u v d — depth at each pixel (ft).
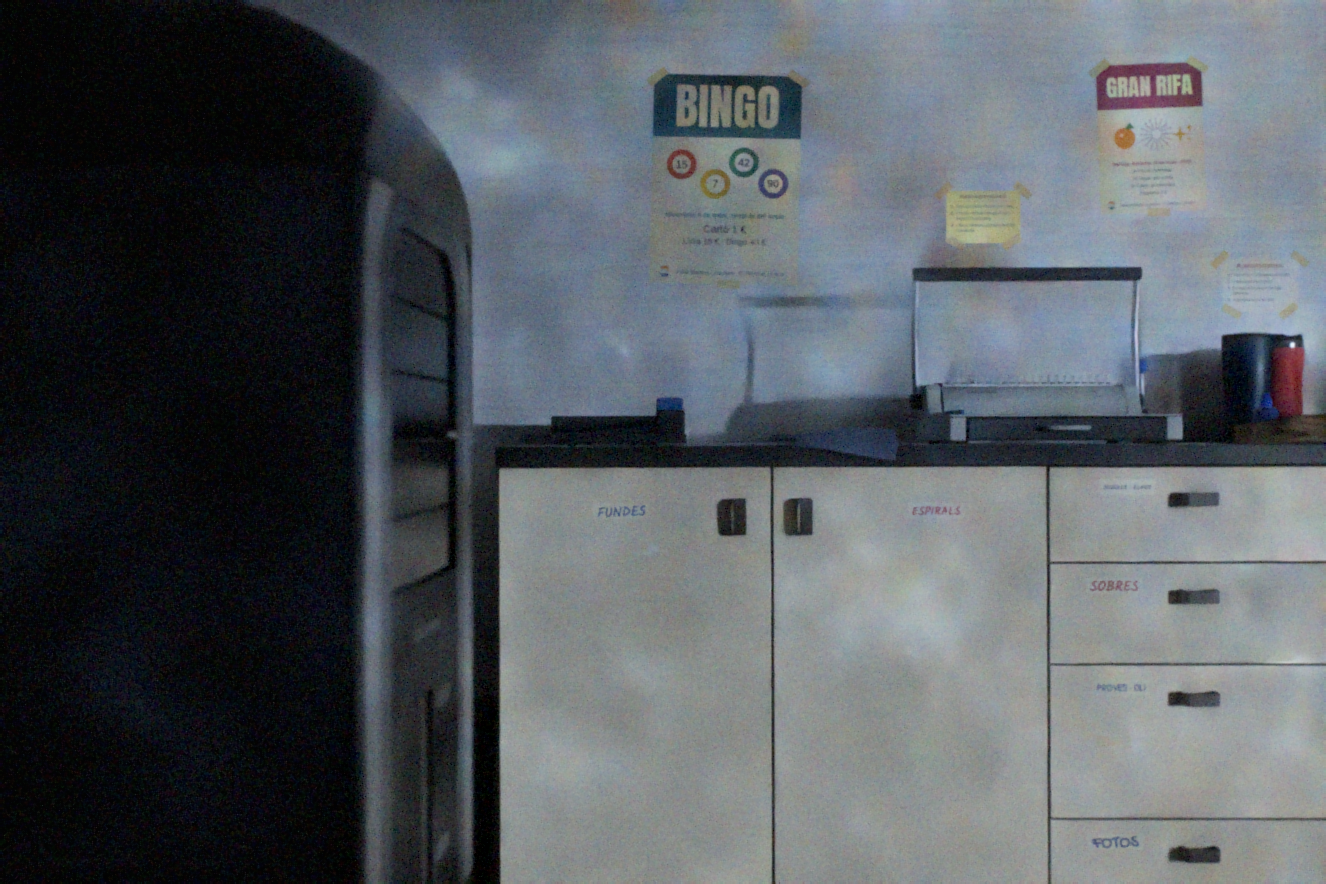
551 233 8.155
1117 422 6.445
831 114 8.134
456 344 2.861
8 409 2.107
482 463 8.157
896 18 8.131
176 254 2.094
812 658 6.196
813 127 8.136
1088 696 6.179
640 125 8.149
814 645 6.196
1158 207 8.104
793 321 8.135
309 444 2.083
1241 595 6.171
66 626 2.102
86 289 2.101
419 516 2.548
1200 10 8.107
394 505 2.352
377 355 2.196
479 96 8.162
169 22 2.115
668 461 6.135
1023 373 8.116
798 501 6.199
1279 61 8.100
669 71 8.148
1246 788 6.169
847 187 8.132
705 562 6.204
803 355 8.133
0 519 2.108
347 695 2.079
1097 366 8.110
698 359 8.142
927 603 6.190
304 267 2.084
